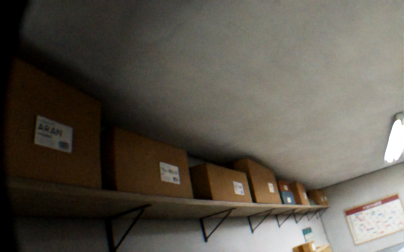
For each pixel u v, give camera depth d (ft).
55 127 1.053
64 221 1.369
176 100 2.500
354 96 4.350
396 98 5.104
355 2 2.273
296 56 2.751
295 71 3.025
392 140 7.876
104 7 1.116
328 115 4.741
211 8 1.666
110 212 1.758
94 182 1.343
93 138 1.420
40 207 1.002
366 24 2.654
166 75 2.071
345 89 3.986
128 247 2.082
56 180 0.996
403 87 4.689
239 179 4.202
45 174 0.916
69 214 1.357
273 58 2.620
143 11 1.345
